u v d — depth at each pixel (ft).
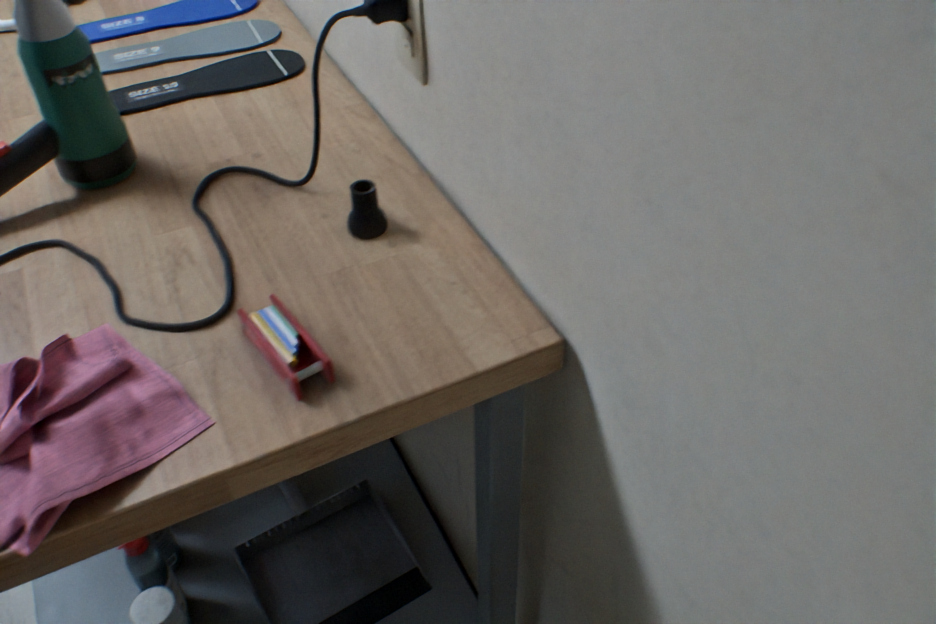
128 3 4.165
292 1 4.114
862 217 1.293
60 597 4.291
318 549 4.467
